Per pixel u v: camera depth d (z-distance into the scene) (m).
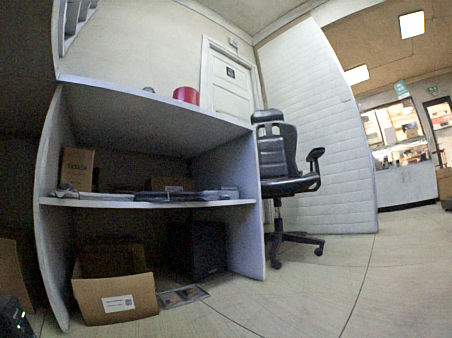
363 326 0.242
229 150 0.941
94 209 0.773
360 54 2.284
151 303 0.413
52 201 0.273
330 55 1.431
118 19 0.951
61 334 0.149
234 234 0.854
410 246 0.577
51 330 0.137
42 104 0.343
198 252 0.729
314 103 1.596
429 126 2.220
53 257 0.288
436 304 0.130
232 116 1.790
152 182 0.796
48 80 0.266
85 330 0.221
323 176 1.491
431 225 0.685
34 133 0.493
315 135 1.580
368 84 3.139
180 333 0.333
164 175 1.121
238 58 1.990
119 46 0.971
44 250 0.234
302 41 1.687
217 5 1.642
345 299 0.404
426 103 2.242
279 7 1.660
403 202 1.569
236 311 0.462
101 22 0.842
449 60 1.194
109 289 0.341
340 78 1.370
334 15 1.318
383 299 0.312
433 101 2.067
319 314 0.369
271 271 0.796
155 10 1.225
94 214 0.767
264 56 2.153
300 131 1.711
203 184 1.105
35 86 0.255
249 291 0.605
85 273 0.474
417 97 2.400
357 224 1.194
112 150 0.905
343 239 1.129
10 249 0.169
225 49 1.843
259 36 2.196
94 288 0.311
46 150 0.290
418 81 2.298
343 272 0.610
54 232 0.343
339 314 0.337
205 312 0.457
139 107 0.532
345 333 0.246
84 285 0.293
